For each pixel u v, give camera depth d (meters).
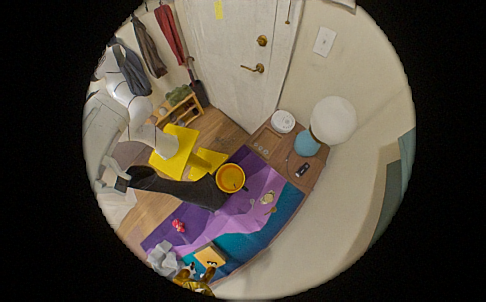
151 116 0.922
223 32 0.478
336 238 0.110
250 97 0.840
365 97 0.229
